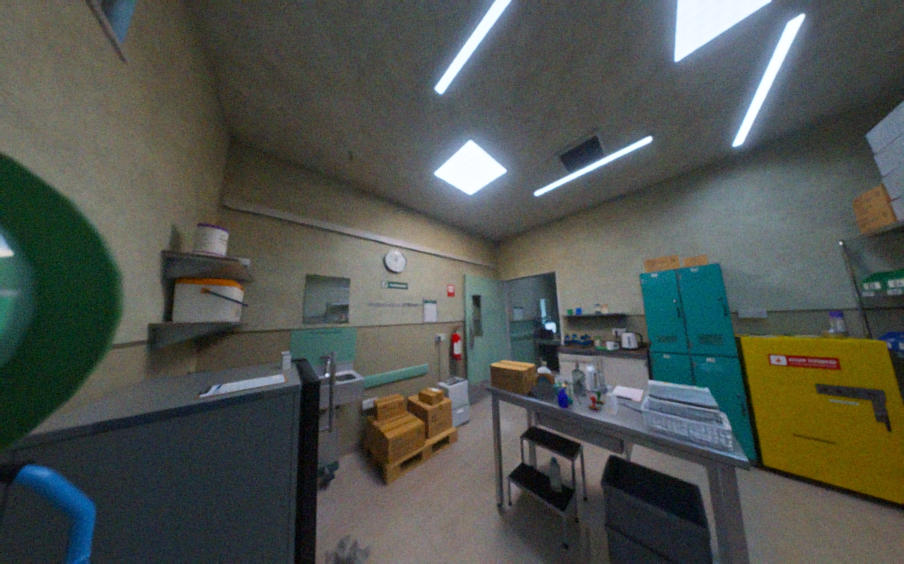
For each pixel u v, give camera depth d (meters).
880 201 1.251
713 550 1.003
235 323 1.105
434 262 3.001
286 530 0.638
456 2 0.937
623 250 2.597
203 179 1.216
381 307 2.355
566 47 1.119
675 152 1.911
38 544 0.376
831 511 1.143
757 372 1.521
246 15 0.936
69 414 0.474
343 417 1.937
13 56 0.362
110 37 0.536
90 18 0.485
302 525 0.668
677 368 1.859
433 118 1.530
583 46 1.115
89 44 0.491
